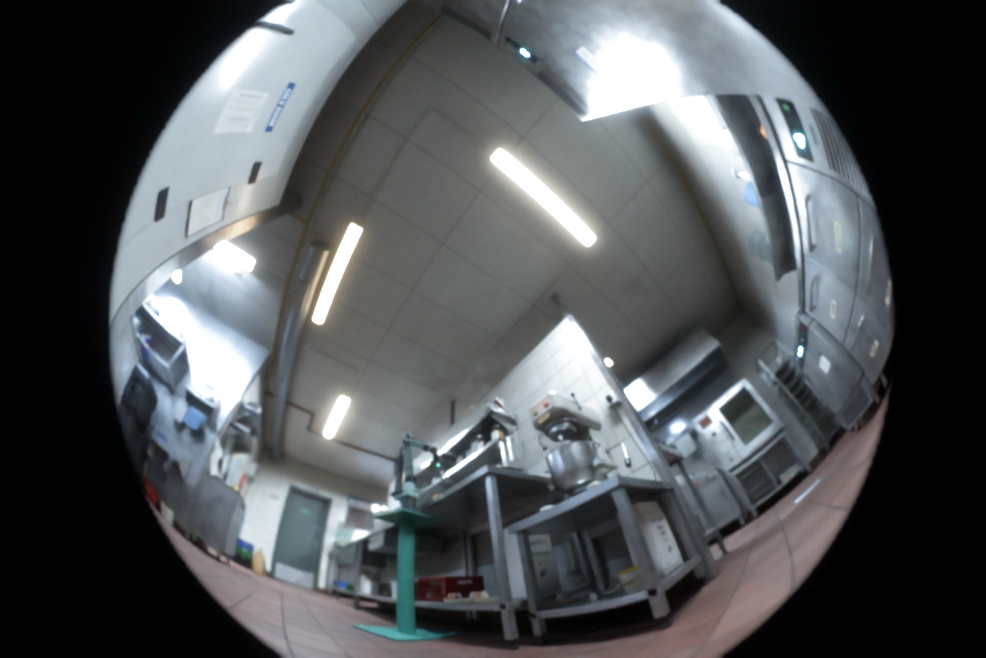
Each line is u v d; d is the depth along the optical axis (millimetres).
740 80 288
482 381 3465
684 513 894
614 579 693
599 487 783
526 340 3137
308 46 556
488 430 2291
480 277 2576
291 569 2659
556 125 1814
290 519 3421
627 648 307
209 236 881
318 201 1893
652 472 1140
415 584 1361
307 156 1641
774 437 1942
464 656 472
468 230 2282
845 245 346
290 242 2043
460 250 2385
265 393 3072
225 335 2299
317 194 1856
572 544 1244
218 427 1657
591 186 2156
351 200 1955
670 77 497
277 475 3788
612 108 924
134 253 276
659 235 2508
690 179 2013
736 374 3028
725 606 258
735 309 3355
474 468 2118
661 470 1107
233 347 2315
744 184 1370
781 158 430
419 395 3486
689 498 2329
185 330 1813
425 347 3009
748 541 853
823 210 385
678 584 691
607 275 2739
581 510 860
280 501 3469
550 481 1403
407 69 1398
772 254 1345
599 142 1917
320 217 1980
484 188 2080
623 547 1020
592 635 537
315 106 1115
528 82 1581
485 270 2539
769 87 217
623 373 3790
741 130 850
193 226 690
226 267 1989
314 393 3245
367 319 2678
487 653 507
